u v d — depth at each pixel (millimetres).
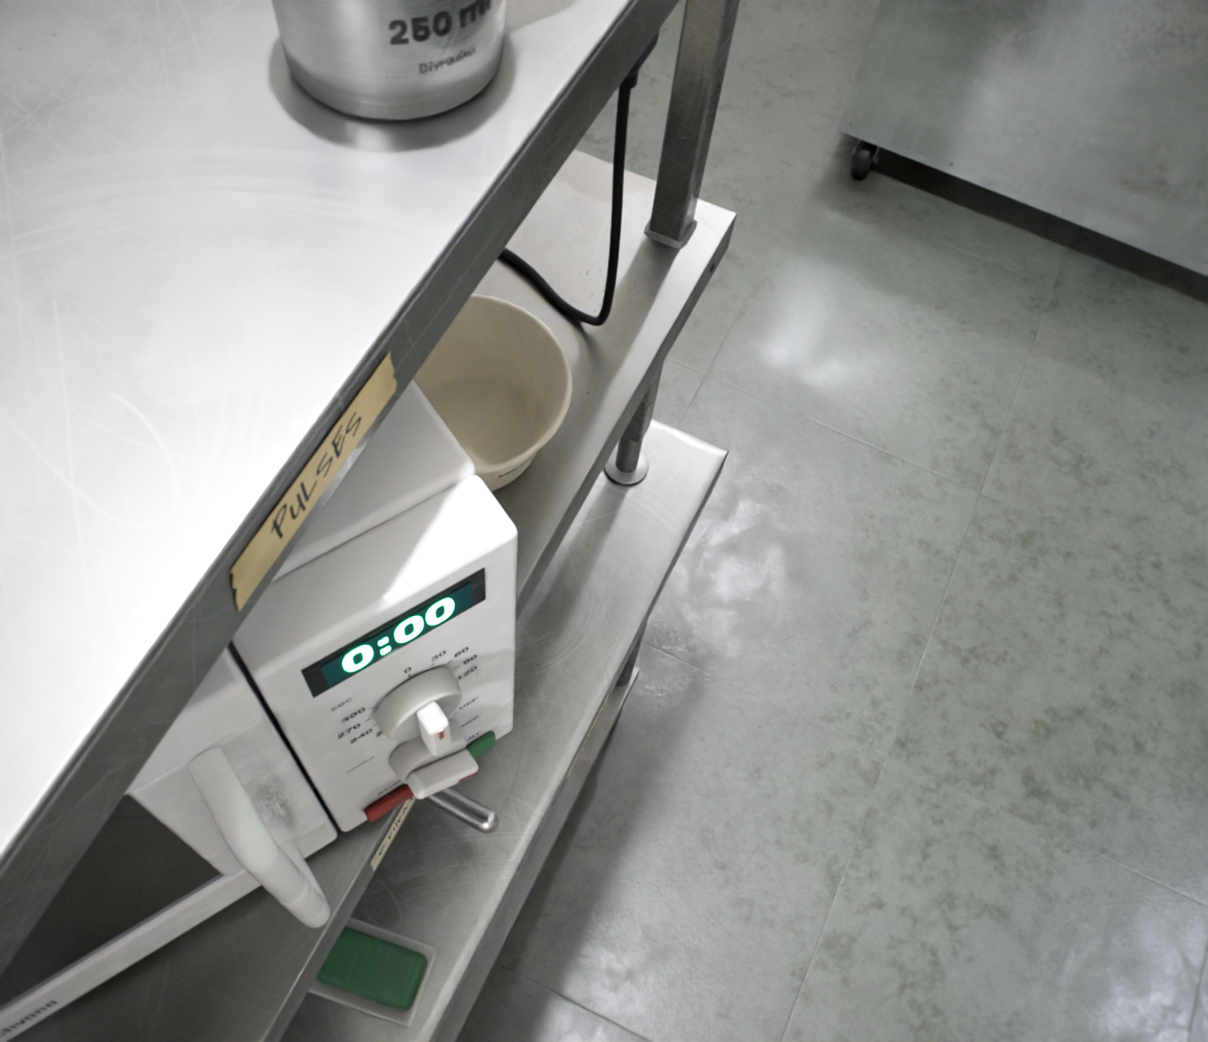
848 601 2083
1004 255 2520
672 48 2770
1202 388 2380
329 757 505
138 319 327
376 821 637
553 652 1077
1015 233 2555
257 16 392
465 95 372
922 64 2260
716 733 1945
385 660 453
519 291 824
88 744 270
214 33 387
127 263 337
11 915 269
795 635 2043
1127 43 2038
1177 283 2519
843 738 1956
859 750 1948
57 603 284
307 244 345
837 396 2302
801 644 2035
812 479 2203
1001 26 2119
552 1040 1696
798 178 2588
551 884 1806
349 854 627
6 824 257
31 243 338
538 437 752
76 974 536
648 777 1900
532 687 1059
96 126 362
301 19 342
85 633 281
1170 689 2042
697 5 677
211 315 330
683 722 1950
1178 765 1974
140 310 329
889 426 2276
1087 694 2027
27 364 317
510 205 386
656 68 2732
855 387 2316
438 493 438
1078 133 2227
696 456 1193
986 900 1840
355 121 371
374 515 428
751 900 1815
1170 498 2241
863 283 2451
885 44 2261
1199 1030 1763
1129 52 2049
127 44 381
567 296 825
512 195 384
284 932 605
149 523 296
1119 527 2200
